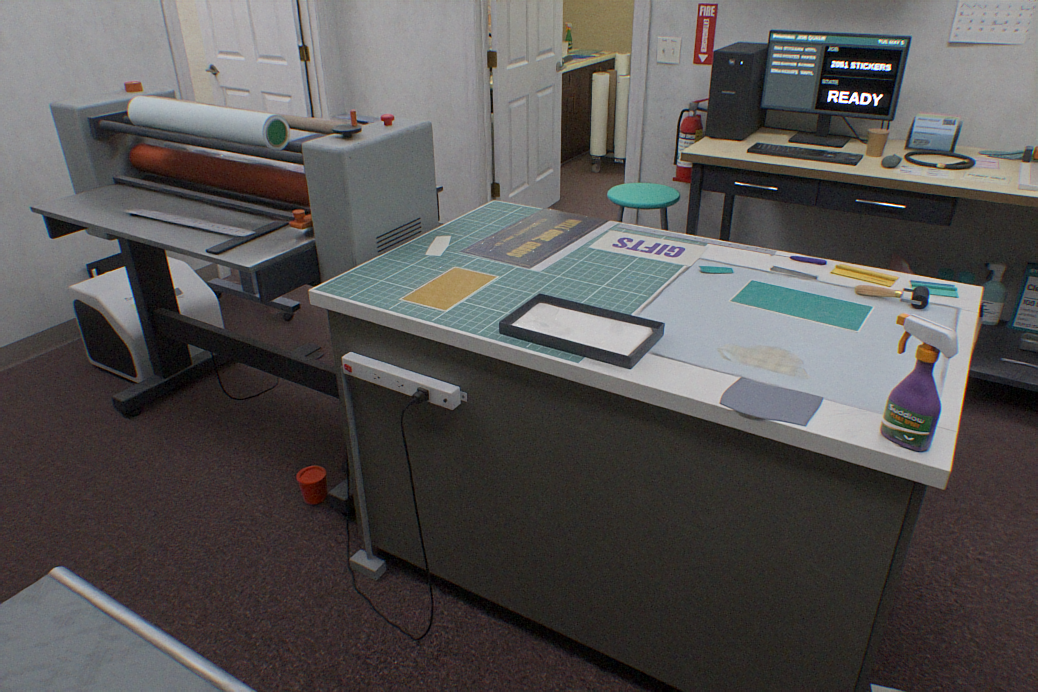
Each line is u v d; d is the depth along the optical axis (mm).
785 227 3671
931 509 2511
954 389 1470
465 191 4592
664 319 1753
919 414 1263
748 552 1555
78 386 3265
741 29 3415
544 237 2236
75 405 3131
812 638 1558
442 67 4322
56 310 3549
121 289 3203
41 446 2878
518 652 2025
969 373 2925
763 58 3213
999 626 2084
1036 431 2897
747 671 1689
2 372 3379
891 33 3122
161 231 2262
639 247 2156
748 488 1492
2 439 2921
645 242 2191
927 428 1268
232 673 1976
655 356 1598
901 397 1281
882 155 3030
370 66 4586
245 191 2500
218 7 4795
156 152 2681
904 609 2140
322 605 2175
